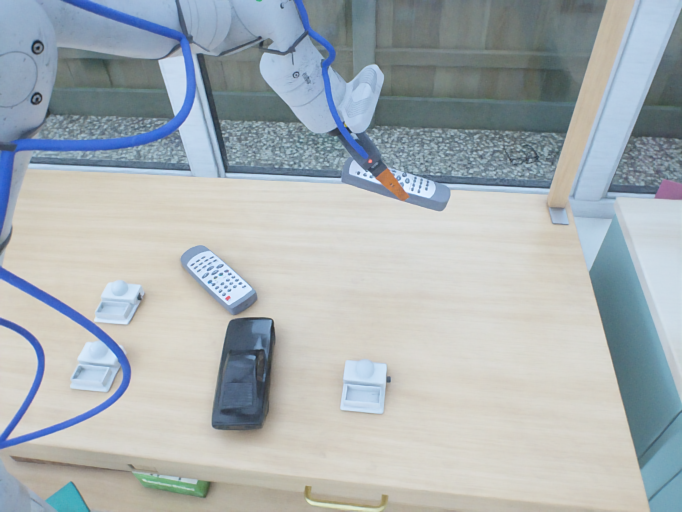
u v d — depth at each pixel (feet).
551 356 2.531
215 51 1.768
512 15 7.332
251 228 3.251
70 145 1.048
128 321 2.752
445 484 2.125
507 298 2.792
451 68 8.022
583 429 2.266
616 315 3.206
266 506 3.994
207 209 3.394
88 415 1.650
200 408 2.403
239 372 2.323
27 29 0.917
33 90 0.999
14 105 0.976
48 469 4.248
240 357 2.374
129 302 2.810
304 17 1.818
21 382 2.529
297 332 2.685
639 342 2.871
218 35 1.570
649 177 7.611
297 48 1.859
